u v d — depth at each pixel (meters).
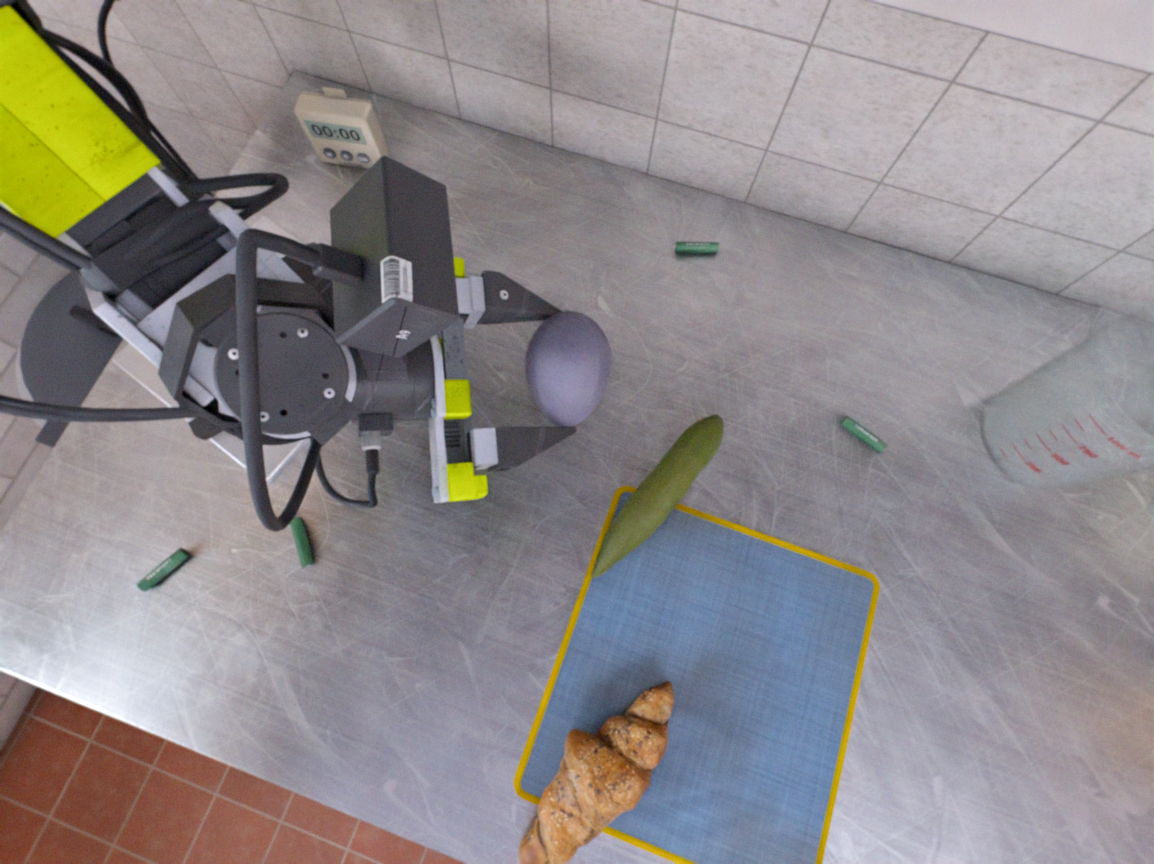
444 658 0.493
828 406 0.561
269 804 1.248
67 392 0.839
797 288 0.598
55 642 0.494
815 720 0.478
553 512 0.530
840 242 0.614
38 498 0.530
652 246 0.611
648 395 0.563
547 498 0.533
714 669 0.489
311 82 0.671
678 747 0.472
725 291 0.596
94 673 0.488
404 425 0.552
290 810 1.245
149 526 0.523
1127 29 0.381
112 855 1.219
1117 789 0.468
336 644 0.496
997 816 0.462
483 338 0.579
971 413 0.560
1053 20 0.390
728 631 0.498
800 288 0.598
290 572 0.513
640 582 0.509
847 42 0.446
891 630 0.502
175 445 0.545
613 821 0.457
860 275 0.603
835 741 0.474
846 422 0.546
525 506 0.531
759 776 0.466
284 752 0.472
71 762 1.268
